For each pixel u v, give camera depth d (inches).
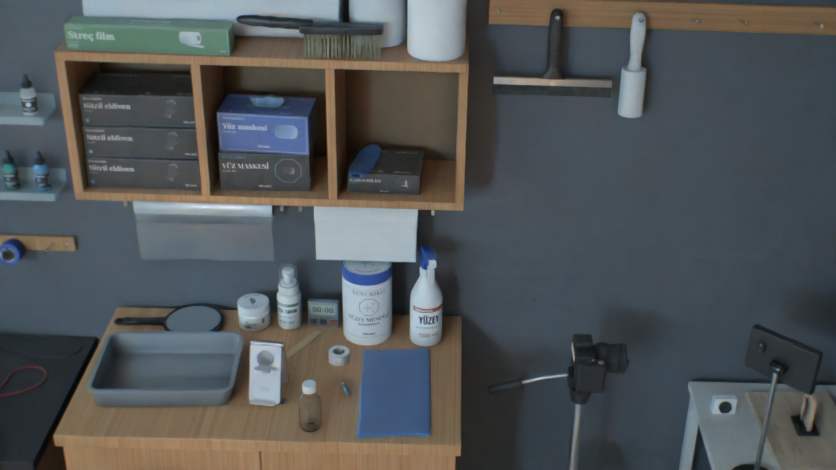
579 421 98.42
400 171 92.36
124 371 95.92
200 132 88.57
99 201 100.73
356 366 97.97
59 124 97.19
